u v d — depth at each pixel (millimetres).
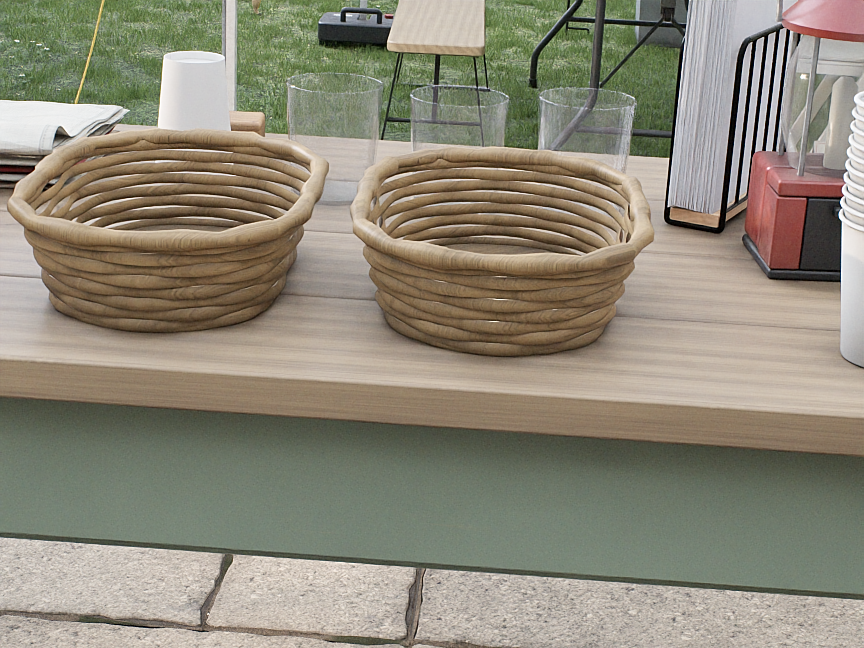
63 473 1106
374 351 1067
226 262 1065
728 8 1296
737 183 1361
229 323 1095
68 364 1029
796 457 1070
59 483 1108
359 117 5492
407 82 6032
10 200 1090
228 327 1095
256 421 1085
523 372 1046
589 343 1093
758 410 1012
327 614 2530
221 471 1098
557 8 7688
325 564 2676
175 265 1051
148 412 1088
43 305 1117
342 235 1295
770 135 1443
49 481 1108
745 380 1051
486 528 1100
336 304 1147
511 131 5409
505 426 1025
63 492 1110
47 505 1114
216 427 1088
